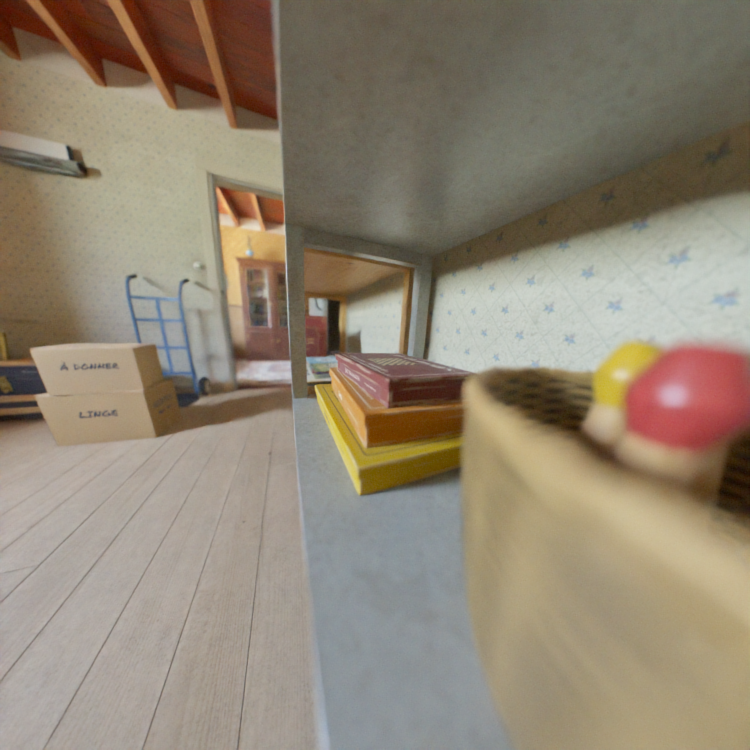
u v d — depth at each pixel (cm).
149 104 142.6
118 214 153.9
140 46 110.8
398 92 17.2
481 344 48.6
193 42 120.5
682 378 6.8
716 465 11.8
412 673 11.2
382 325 100.0
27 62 116.8
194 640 45.5
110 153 142.6
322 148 23.7
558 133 19.6
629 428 8.5
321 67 15.6
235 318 391.1
